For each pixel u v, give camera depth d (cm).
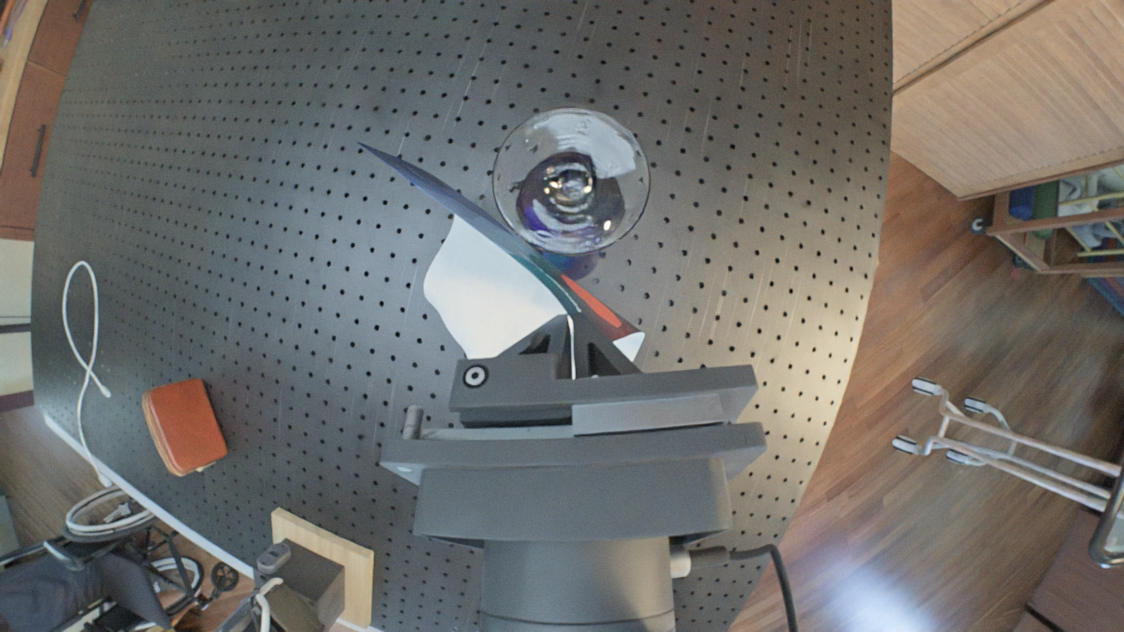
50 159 32.1
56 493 145.6
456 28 31.0
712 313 33.6
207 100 31.6
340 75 31.5
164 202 33.0
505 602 7.4
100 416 36.6
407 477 10.2
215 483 36.8
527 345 12.4
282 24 30.6
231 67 31.2
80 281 34.3
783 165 32.0
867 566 135.5
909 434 128.2
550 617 6.7
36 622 58.4
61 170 32.4
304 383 34.9
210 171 32.6
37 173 48.8
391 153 32.5
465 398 9.8
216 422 35.1
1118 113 39.8
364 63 31.4
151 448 36.7
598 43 31.1
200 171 32.6
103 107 31.3
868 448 128.9
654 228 32.9
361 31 31.0
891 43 29.7
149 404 27.0
